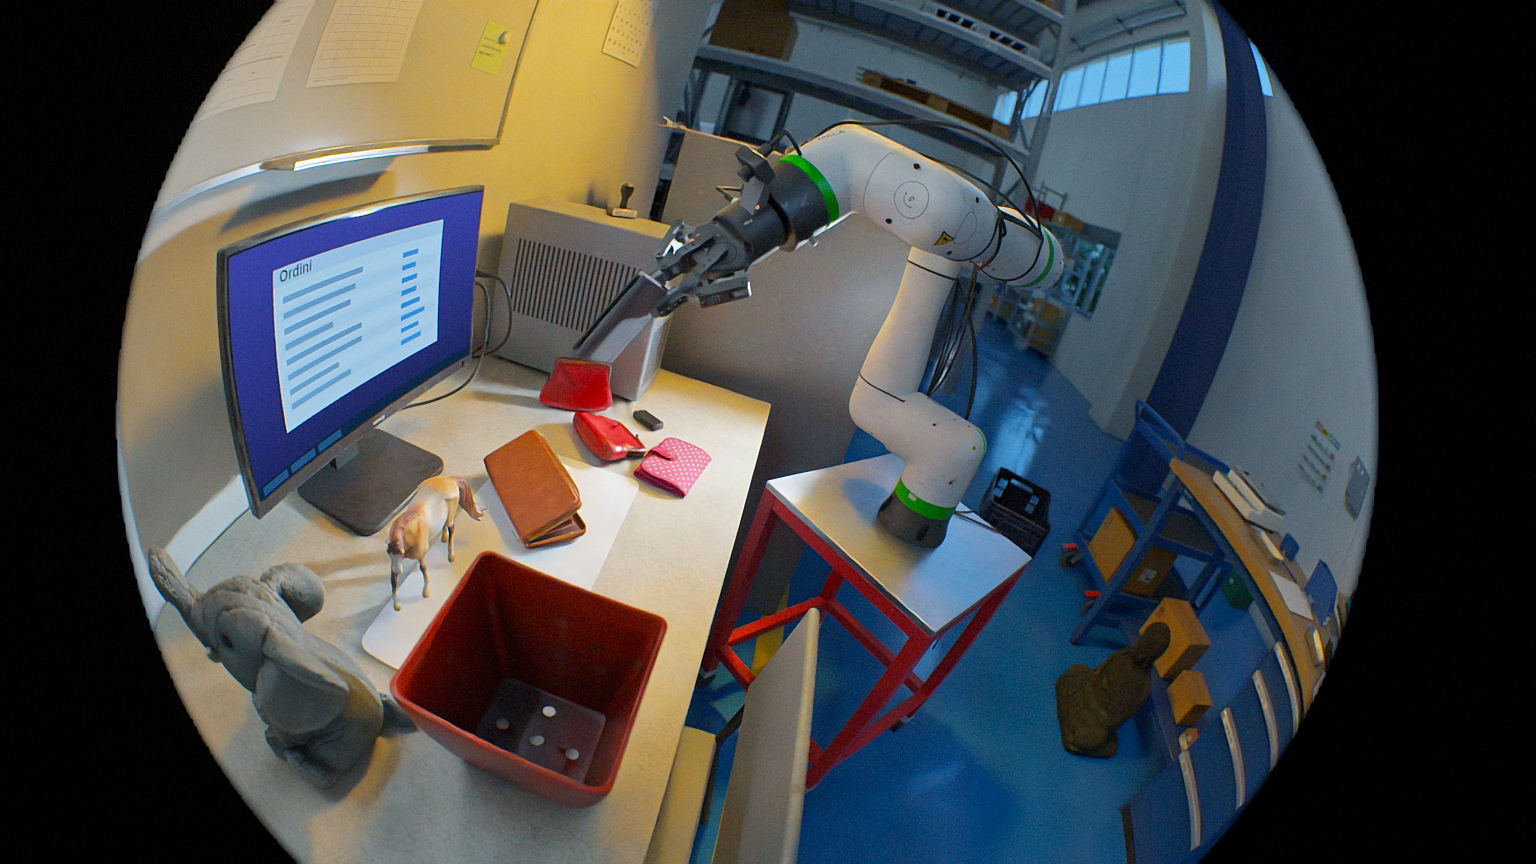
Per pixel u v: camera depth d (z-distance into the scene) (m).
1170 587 2.274
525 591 0.502
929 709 1.562
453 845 0.339
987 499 2.700
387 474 0.747
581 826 0.418
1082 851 1.027
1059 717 1.581
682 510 0.933
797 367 1.431
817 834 1.100
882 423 1.114
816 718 1.453
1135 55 5.482
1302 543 2.123
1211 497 1.408
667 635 0.687
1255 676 0.844
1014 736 1.495
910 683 1.404
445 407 0.978
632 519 0.874
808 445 1.515
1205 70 3.185
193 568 0.407
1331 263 1.887
